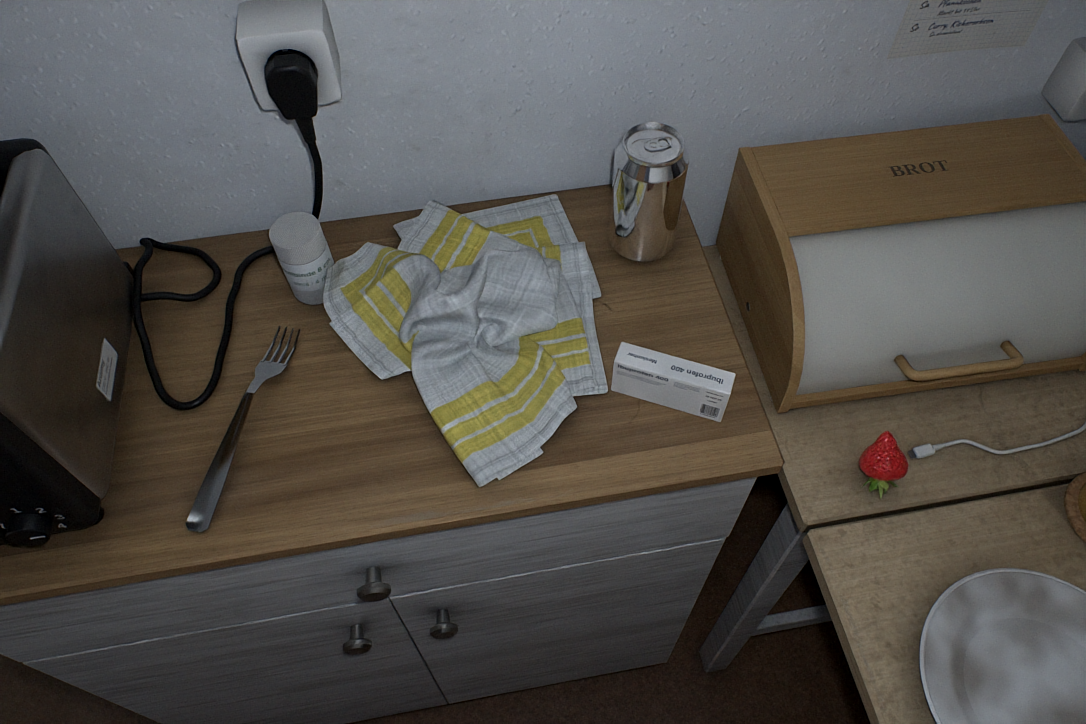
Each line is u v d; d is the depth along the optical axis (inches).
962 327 30.02
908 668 26.28
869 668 26.29
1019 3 29.76
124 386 27.56
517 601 34.07
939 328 29.91
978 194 30.43
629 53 28.55
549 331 28.56
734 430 26.42
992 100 33.67
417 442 26.25
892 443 28.76
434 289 26.40
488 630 36.85
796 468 30.39
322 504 25.03
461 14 26.16
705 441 26.19
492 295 28.48
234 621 29.97
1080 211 30.44
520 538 28.22
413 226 31.03
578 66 28.62
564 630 39.16
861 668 26.35
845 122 33.20
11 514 22.39
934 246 29.68
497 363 27.82
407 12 25.77
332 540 24.45
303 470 25.70
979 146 31.94
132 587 25.75
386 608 31.82
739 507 29.55
